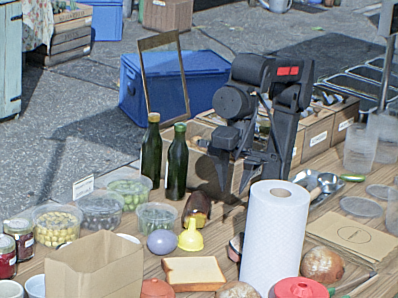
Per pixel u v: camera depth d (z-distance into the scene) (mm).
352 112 2691
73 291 1607
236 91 1677
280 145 1991
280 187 1847
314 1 8037
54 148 4687
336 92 2744
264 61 1706
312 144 2538
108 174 4442
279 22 7281
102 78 5704
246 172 1780
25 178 4358
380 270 2041
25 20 5407
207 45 6503
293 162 2481
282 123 1972
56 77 5686
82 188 2232
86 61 6005
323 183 2350
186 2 6627
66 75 5726
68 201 4168
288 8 7585
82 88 5520
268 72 1732
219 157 1787
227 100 1690
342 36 7068
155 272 1980
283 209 1776
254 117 1735
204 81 4972
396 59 6636
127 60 5036
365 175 2502
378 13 8004
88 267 1736
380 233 2134
